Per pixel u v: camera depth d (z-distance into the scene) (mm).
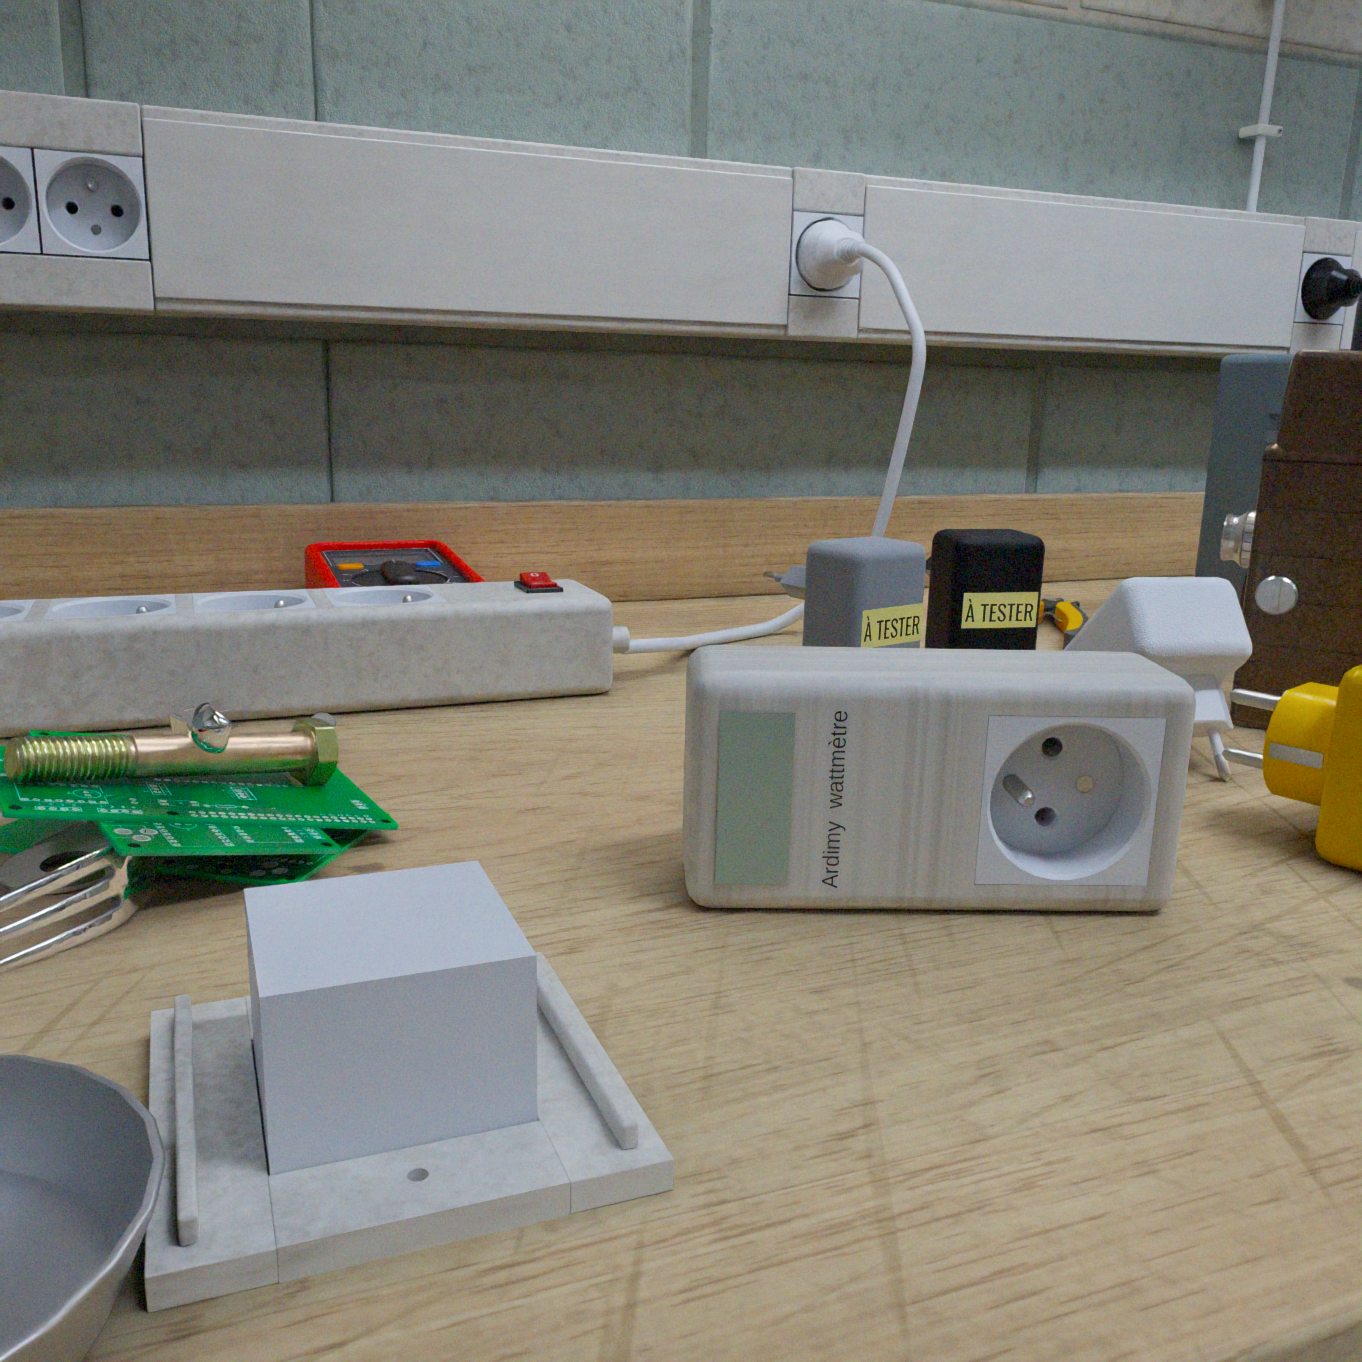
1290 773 361
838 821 305
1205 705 430
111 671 445
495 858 343
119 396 630
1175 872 345
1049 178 804
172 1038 236
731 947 293
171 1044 234
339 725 468
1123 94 811
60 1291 176
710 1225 196
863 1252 191
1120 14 800
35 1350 148
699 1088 234
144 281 573
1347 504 461
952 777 303
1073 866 315
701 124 714
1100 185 820
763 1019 260
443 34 649
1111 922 312
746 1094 233
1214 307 807
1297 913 320
